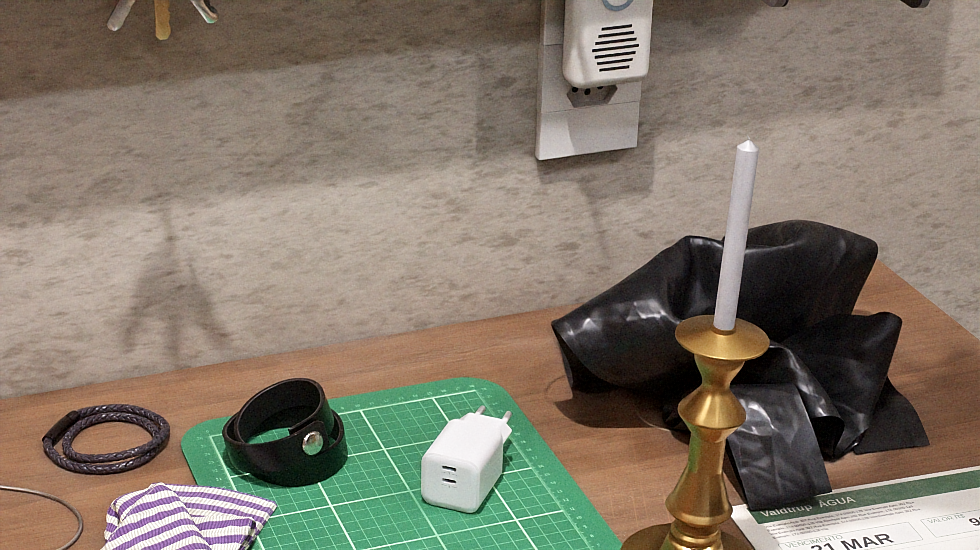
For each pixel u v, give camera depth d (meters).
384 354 1.337
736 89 1.387
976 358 1.353
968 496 1.195
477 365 1.327
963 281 1.550
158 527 1.106
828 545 1.145
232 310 1.313
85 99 1.208
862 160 1.458
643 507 1.177
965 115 1.476
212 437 1.231
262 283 1.312
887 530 1.160
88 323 1.277
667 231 1.419
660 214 1.410
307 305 1.333
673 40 1.350
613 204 1.391
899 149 1.467
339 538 1.135
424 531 1.144
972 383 1.322
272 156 1.273
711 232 1.435
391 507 1.165
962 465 1.228
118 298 1.277
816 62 1.403
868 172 1.465
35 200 1.225
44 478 1.190
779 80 1.398
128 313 1.284
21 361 1.270
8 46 1.175
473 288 1.378
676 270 1.248
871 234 1.493
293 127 1.270
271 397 1.225
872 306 1.419
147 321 1.292
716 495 1.069
